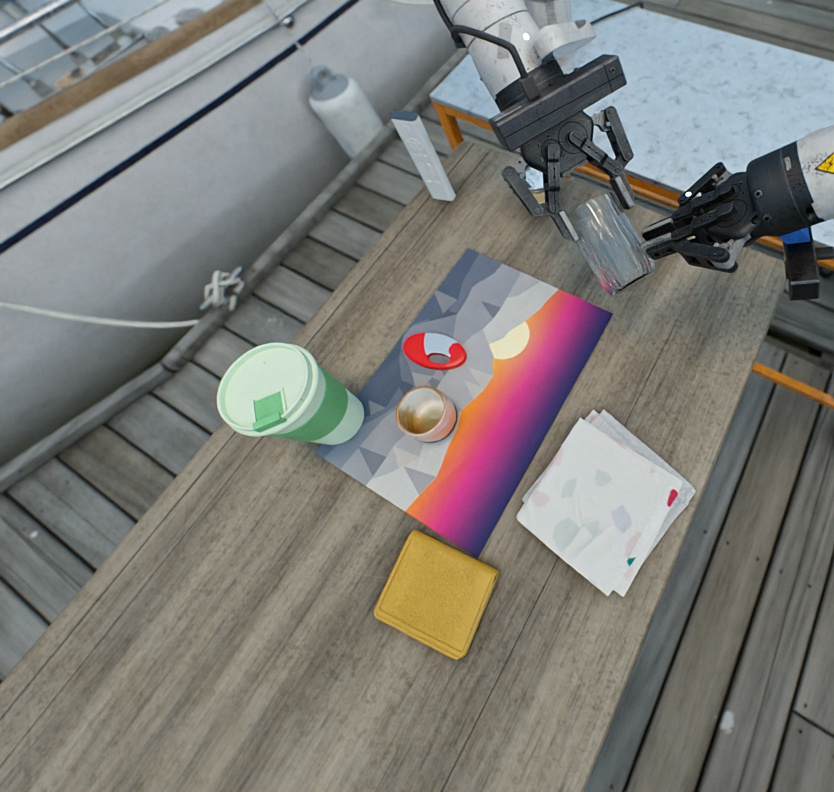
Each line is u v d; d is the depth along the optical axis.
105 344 1.937
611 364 0.672
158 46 1.529
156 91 1.566
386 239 0.789
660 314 0.703
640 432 0.627
